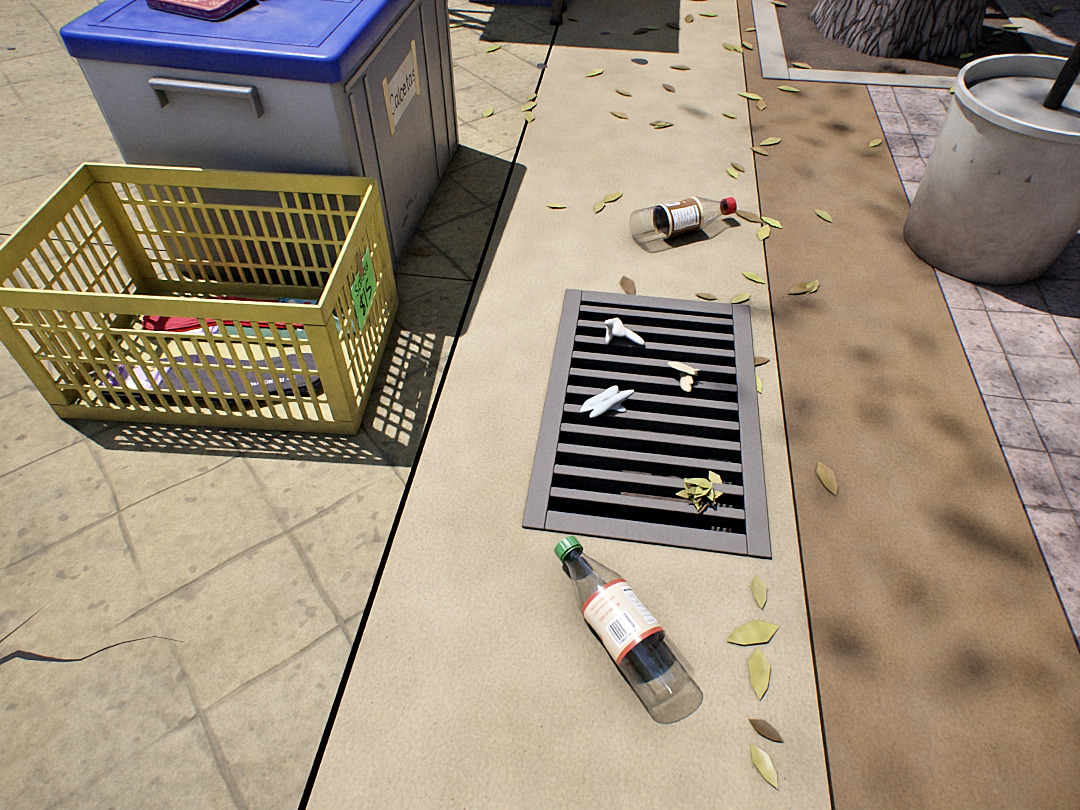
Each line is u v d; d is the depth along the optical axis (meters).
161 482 0.978
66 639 0.829
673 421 1.053
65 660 0.812
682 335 1.181
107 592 0.868
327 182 1.065
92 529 0.927
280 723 0.767
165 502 0.956
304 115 1.014
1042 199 1.146
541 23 2.090
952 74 1.867
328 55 0.949
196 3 1.020
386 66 1.130
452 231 1.383
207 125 1.054
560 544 0.865
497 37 2.019
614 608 0.792
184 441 1.026
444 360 1.143
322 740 0.761
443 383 1.136
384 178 1.175
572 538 0.870
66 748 0.750
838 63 1.917
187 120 1.054
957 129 1.184
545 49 1.966
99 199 1.107
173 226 1.208
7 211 1.410
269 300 1.199
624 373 1.119
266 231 1.139
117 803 0.716
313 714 0.773
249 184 1.077
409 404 1.078
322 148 1.048
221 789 0.725
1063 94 1.146
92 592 0.868
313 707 0.778
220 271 1.265
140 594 0.866
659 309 1.230
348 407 0.991
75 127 1.639
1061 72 1.134
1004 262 1.242
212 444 1.023
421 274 1.292
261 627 0.839
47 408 1.066
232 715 0.772
